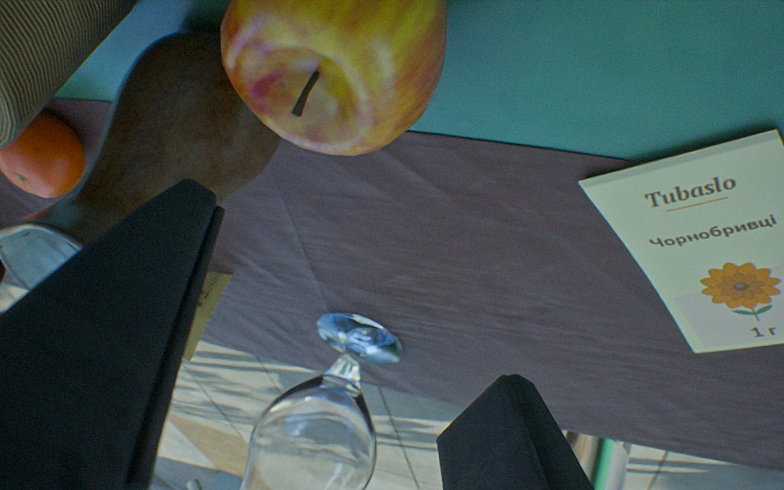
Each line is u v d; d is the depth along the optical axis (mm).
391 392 2418
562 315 353
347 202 337
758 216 250
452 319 392
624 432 437
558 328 364
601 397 409
